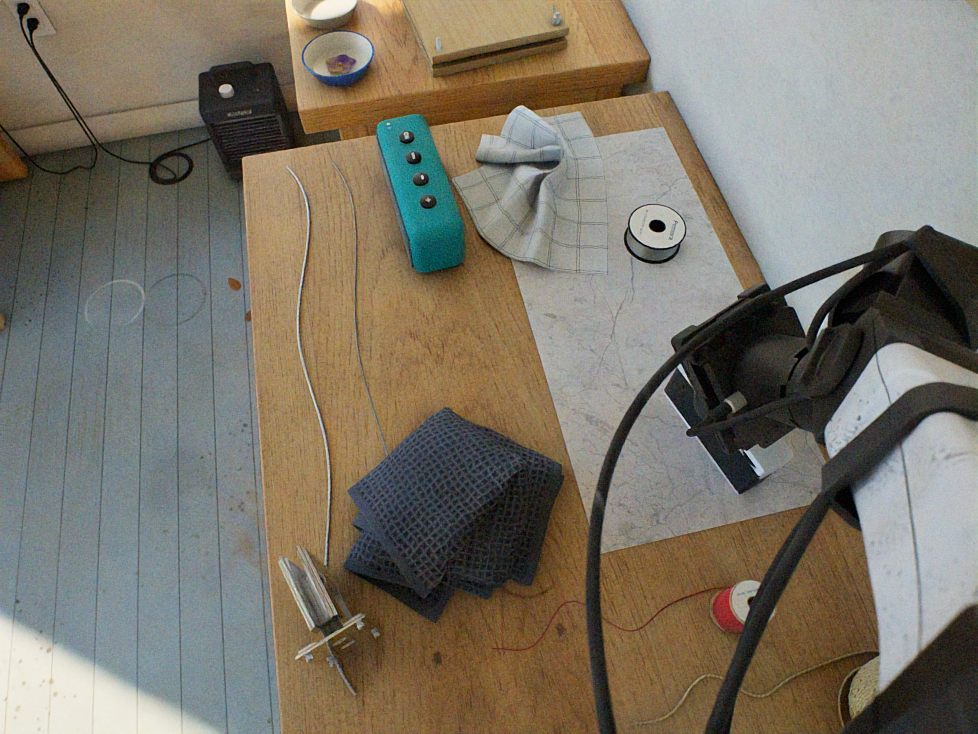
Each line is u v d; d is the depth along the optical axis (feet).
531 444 1.899
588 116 2.523
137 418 4.778
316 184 2.364
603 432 1.912
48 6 4.927
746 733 1.553
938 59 1.337
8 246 5.524
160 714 3.878
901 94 1.454
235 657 4.028
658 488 1.834
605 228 2.257
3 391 4.882
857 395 0.863
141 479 4.562
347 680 1.606
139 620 4.127
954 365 0.831
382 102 2.594
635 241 2.164
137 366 4.979
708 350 1.422
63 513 4.448
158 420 4.771
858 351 0.953
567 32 2.640
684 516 1.797
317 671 1.620
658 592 1.707
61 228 5.611
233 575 4.259
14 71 5.311
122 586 4.225
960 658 0.346
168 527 4.405
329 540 1.772
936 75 1.351
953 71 1.308
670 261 2.197
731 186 2.269
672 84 2.551
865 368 0.884
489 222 2.240
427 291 2.147
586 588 0.746
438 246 2.038
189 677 3.974
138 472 4.586
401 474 1.725
